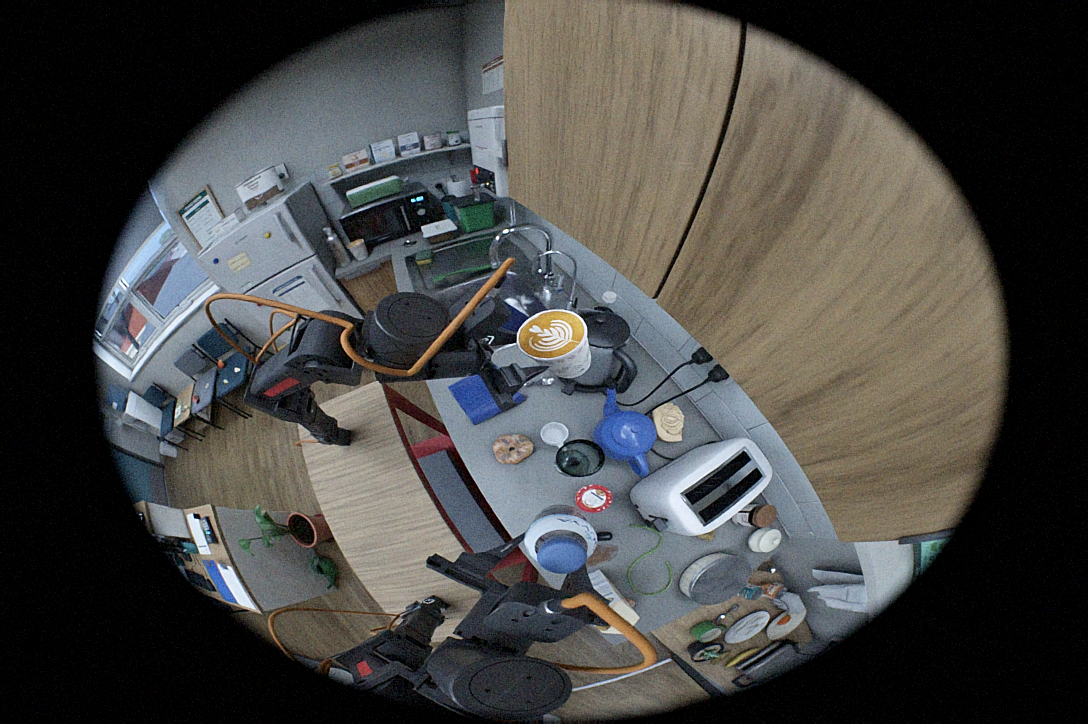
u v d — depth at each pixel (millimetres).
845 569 190
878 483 65
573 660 535
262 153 443
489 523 1002
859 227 53
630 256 211
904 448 52
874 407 74
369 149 851
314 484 504
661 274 191
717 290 152
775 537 389
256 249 641
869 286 62
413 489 542
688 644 286
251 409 1422
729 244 125
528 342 358
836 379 96
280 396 256
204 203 390
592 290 926
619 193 175
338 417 636
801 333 110
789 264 98
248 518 590
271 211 557
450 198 1153
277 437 1330
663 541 481
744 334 149
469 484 1185
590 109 125
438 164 1164
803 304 102
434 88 633
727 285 143
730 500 394
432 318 210
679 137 98
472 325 239
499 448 604
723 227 121
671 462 585
